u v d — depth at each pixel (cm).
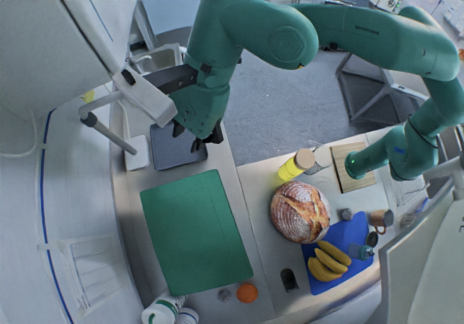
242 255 46.5
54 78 19.1
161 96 17.0
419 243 14.4
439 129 22.8
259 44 17.4
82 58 19.0
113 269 41.8
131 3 30.1
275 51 17.0
